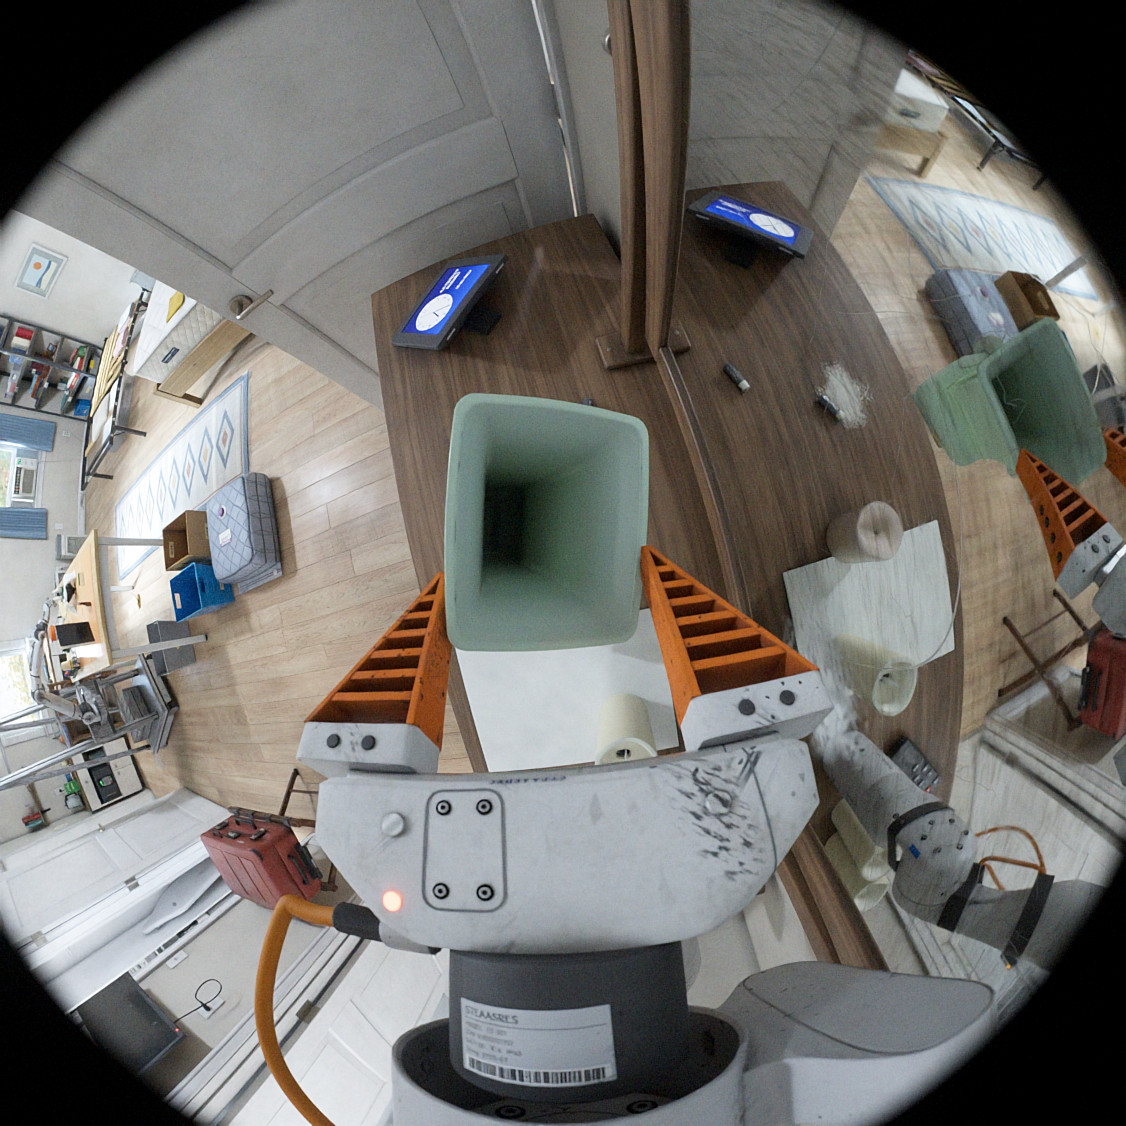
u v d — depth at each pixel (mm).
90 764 1270
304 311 734
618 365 520
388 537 1550
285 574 1673
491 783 75
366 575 1578
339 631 1618
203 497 1806
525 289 551
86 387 1946
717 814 61
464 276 516
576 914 53
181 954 588
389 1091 570
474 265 511
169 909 1139
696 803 64
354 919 62
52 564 1931
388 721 113
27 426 1423
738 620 107
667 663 115
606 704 532
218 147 210
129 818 1399
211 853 1002
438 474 588
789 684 86
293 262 562
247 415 1712
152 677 1868
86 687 1380
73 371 1619
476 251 564
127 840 1186
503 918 53
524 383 558
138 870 991
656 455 528
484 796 72
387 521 1549
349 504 1584
